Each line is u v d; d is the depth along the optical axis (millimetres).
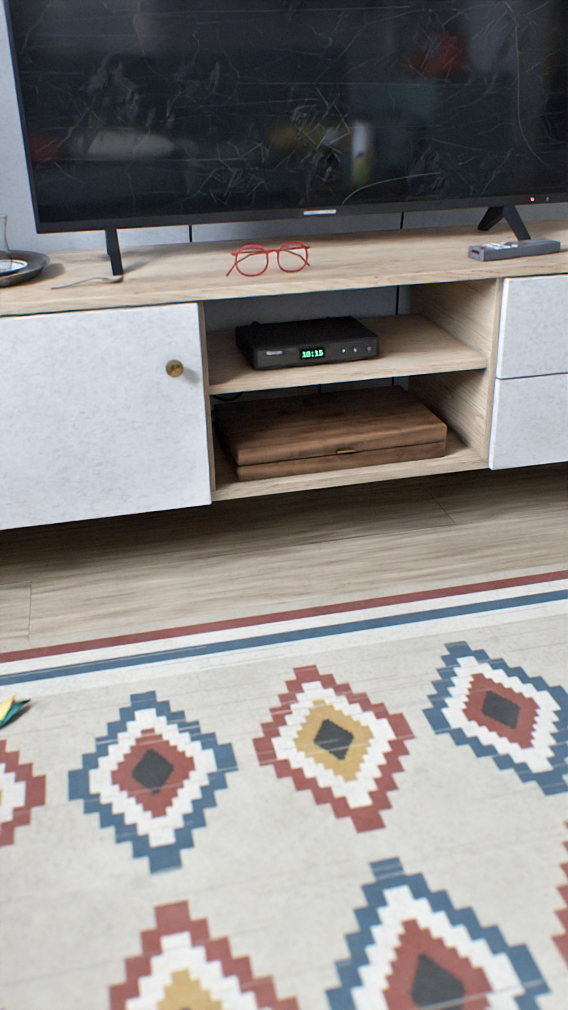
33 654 1343
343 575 1539
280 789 1079
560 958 867
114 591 1510
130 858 990
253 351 1456
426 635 1363
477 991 838
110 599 1487
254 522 1727
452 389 1677
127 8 1346
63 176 1426
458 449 1625
